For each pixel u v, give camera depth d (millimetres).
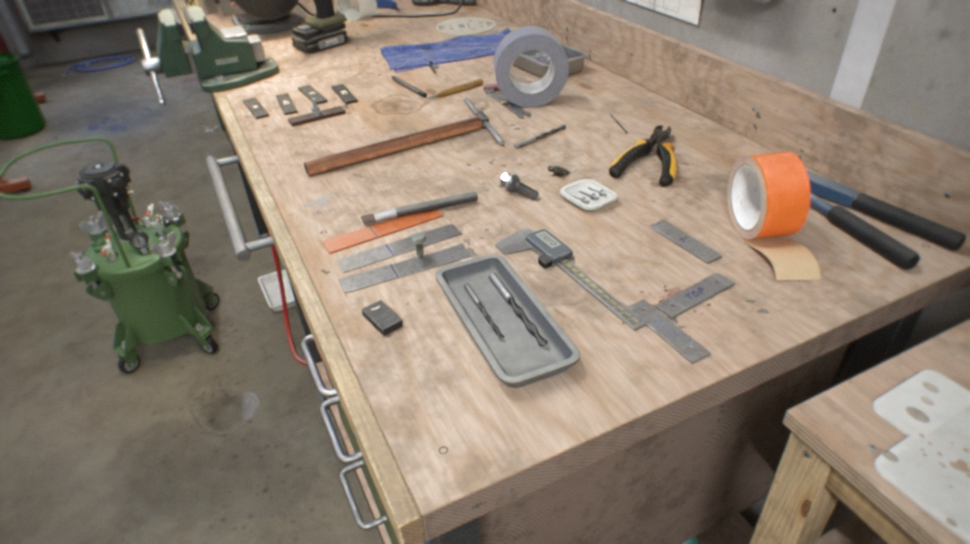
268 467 1636
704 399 612
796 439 590
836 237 787
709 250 770
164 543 1477
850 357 988
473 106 1132
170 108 3655
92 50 4483
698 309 688
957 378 595
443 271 726
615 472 755
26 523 1533
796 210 730
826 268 738
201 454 1677
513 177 891
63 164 3117
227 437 1720
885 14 784
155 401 1835
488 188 920
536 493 699
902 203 817
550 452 546
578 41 1358
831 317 670
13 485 1622
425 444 558
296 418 1764
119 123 3506
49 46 4361
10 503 1580
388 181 948
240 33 1293
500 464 538
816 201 825
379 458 548
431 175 958
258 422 1758
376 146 999
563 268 751
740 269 742
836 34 850
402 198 906
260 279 2244
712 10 1029
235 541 1474
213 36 1257
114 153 1813
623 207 863
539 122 1099
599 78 1257
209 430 1742
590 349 645
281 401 1817
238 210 2693
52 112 3676
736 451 880
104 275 1743
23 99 3329
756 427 868
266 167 1001
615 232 815
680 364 624
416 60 1377
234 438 1716
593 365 627
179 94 3831
